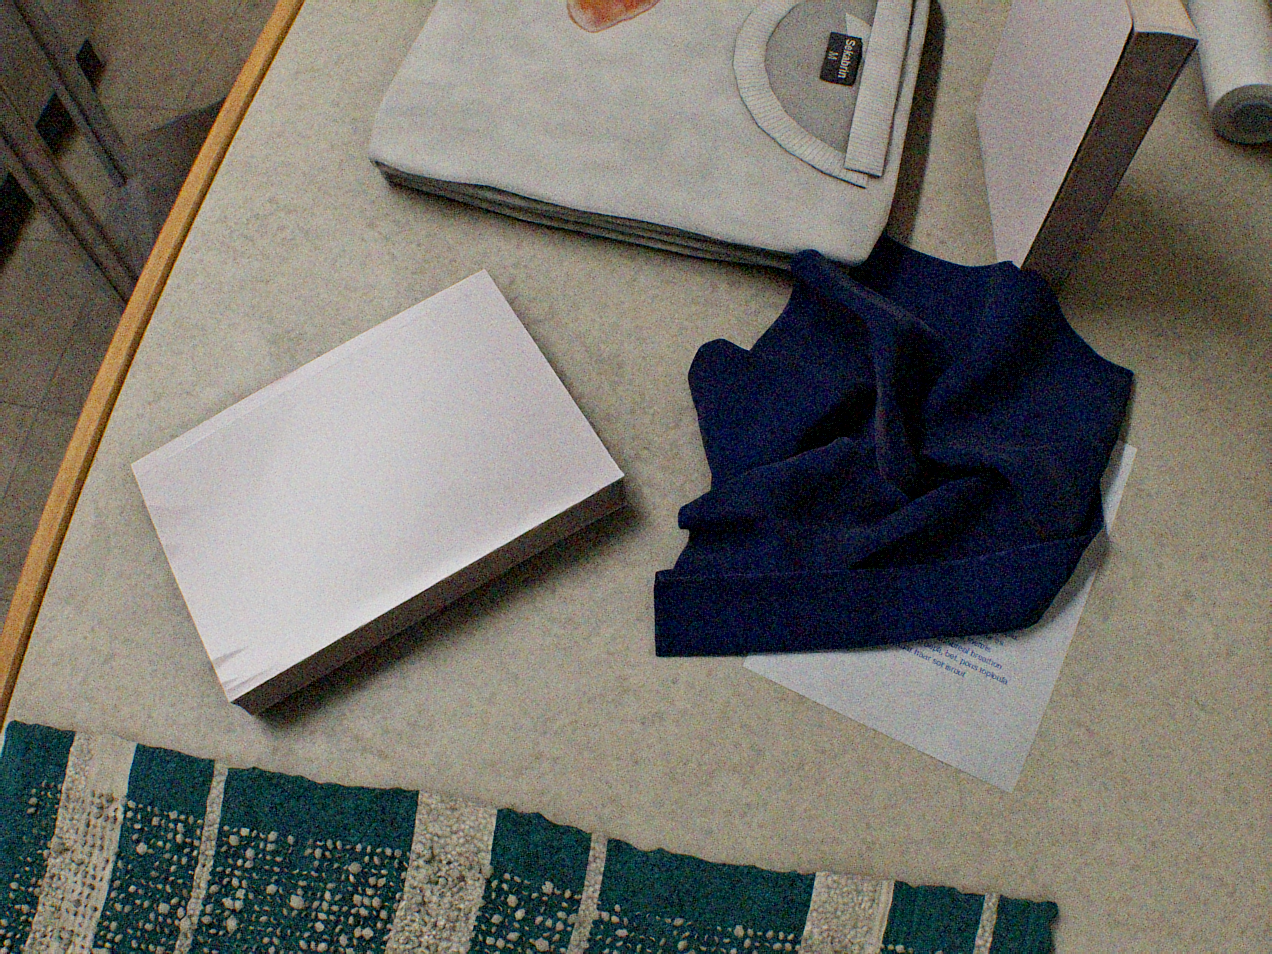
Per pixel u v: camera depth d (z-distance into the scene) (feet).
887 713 1.458
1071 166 1.381
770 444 1.536
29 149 3.285
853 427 1.615
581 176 1.684
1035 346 1.626
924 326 1.591
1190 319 1.695
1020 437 1.585
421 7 1.979
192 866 1.370
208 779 1.411
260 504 1.489
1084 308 1.702
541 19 1.825
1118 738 1.438
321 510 1.483
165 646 1.502
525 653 1.497
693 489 1.587
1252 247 1.755
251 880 1.365
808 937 1.333
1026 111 1.556
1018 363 1.609
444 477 1.498
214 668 1.394
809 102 1.735
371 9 1.981
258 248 1.763
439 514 1.475
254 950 1.326
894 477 1.520
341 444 1.523
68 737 1.430
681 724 1.458
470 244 1.755
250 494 1.496
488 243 1.755
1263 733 1.433
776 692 1.473
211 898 1.355
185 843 1.382
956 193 1.789
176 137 4.630
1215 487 1.580
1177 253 1.746
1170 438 1.612
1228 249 1.752
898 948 1.319
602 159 1.690
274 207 1.796
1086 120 1.301
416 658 1.495
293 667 1.398
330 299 1.720
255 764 1.438
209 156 1.843
